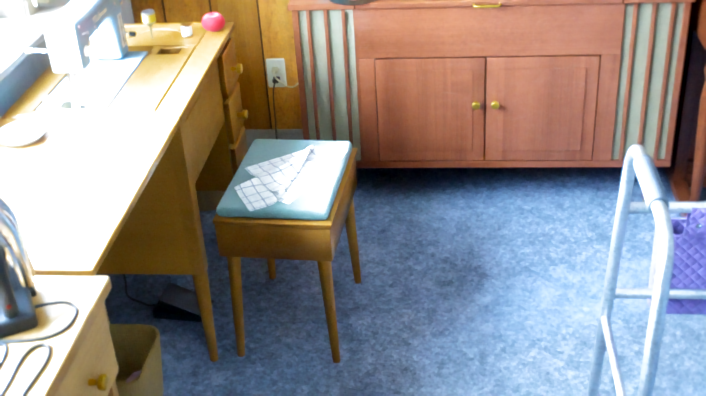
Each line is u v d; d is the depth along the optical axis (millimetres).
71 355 1444
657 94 2953
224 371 2563
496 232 3082
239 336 2573
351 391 2467
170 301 2752
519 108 3005
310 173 2490
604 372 2477
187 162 2279
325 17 2913
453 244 3035
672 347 2547
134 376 2448
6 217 1486
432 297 2798
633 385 2429
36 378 1383
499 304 2751
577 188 3294
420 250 3016
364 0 2885
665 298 1513
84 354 1525
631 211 1853
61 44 2210
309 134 3139
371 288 2854
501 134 3057
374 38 2934
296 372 2544
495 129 3053
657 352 1562
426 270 2919
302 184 2442
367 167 3172
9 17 2597
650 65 2907
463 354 2570
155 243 2401
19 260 1525
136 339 2471
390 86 3007
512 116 3021
